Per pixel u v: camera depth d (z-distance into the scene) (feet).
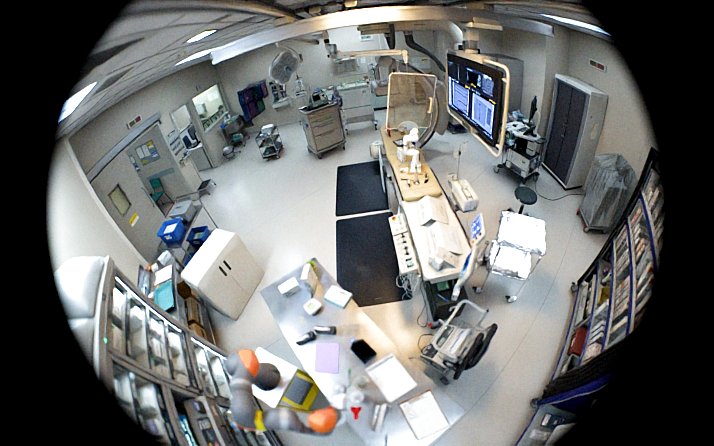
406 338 7.688
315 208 13.720
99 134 7.280
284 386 4.515
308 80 22.634
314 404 6.233
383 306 8.800
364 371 4.702
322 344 5.307
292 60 11.174
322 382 4.594
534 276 8.224
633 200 3.692
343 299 6.071
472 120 8.861
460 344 5.381
